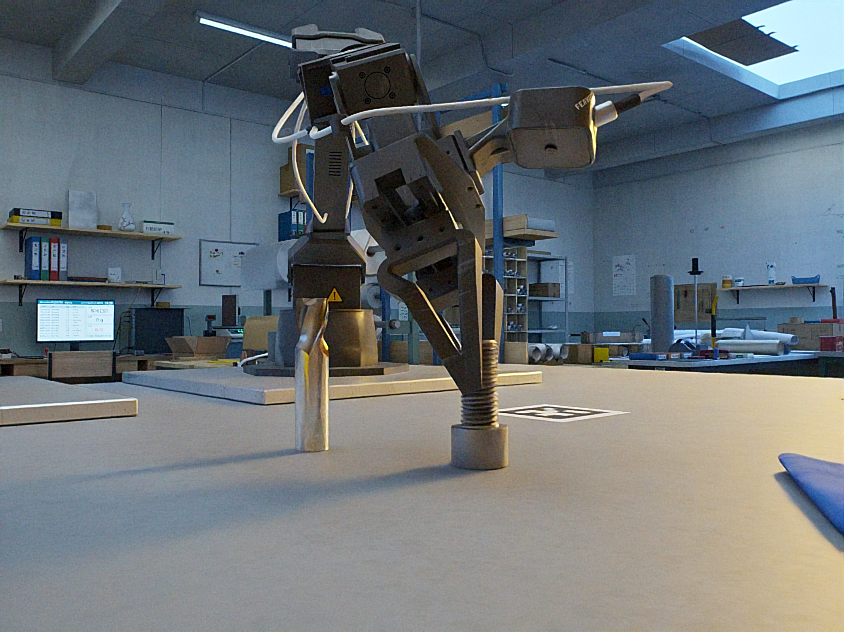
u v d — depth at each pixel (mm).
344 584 199
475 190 404
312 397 417
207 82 6241
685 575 205
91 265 5601
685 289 8591
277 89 6439
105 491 316
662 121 7496
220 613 179
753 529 251
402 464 377
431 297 423
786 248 7724
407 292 360
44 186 5398
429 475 348
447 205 409
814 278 7380
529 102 392
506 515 272
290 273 928
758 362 4163
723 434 474
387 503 292
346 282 942
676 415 579
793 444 431
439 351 359
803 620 172
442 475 348
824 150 7434
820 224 7458
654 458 389
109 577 205
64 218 5483
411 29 5162
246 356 2643
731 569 209
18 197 5284
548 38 4832
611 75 6122
